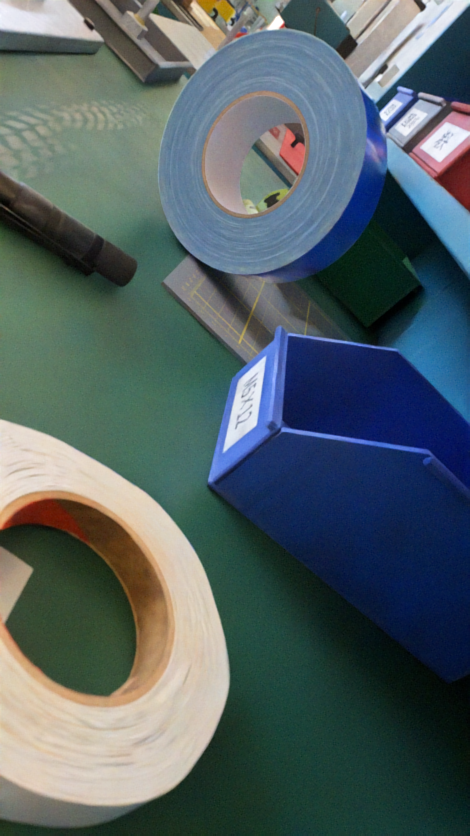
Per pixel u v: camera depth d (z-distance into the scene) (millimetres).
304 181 363
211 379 318
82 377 236
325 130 354
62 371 229
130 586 181
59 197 322
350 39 1684
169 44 804
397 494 244
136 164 453
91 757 127
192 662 165
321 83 353
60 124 390
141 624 176
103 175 389
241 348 369
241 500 254
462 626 276
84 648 161
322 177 358
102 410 232
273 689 204
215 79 386
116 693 156
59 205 316
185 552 192
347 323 638
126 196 396
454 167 332
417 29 2991
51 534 177
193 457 258
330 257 393
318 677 226
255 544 251
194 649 169
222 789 165
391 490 243
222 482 250
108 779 127
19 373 211
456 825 231
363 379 326
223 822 159
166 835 146
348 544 259
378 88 2602
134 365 270
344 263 661
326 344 318
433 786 236
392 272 661
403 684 267
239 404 290
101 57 580
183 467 248
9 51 406
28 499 158
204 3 1980
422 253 766
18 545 166
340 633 256
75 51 516
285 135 1212
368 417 337
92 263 286
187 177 401
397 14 1650
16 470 161
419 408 331
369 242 647
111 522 177
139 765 134
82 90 470
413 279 659
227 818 161
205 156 394
